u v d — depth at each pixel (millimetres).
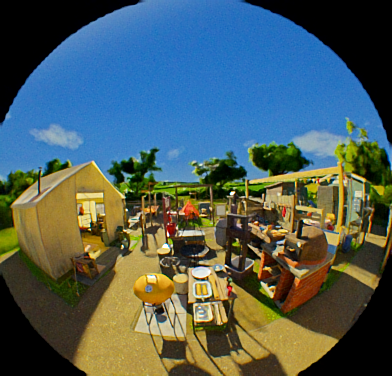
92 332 584
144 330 952
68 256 1715
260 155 18077
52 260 1208
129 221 6276
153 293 1011
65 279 1378
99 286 1648
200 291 1017
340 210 998
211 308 1247
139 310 1326
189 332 998
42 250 1074
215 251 3522
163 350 667
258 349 529
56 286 1040
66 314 603
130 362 353
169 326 1089
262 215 3223
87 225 4752
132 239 4507
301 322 630
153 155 21285
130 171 24726
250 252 3200
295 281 992
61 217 1721
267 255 1871
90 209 4724
